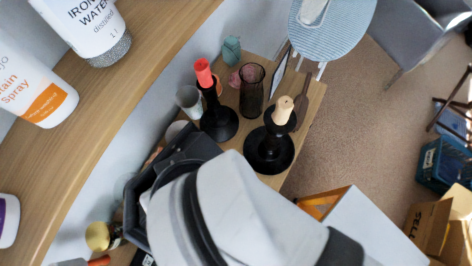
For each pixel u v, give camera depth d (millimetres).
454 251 992
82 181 228
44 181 217
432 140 1456
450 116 1488
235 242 65
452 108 1450
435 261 931
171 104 679
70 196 217
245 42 997
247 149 657
